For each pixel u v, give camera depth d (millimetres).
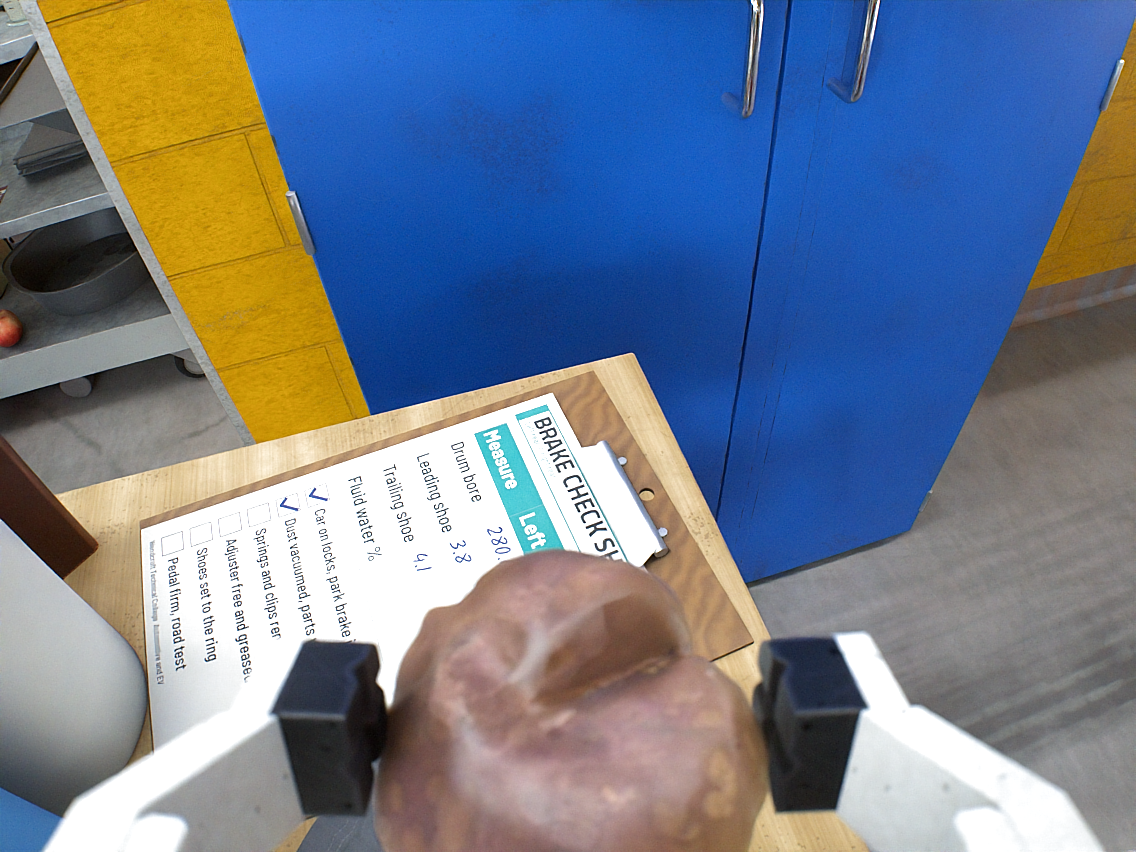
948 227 821
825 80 642
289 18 488
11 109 921
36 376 1592
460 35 532
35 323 1655
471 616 107
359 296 674
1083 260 1693
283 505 489
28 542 429
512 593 106
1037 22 648
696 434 968
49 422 1732
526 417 529
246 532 476
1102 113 1361
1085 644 1232
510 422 526
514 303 731
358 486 497
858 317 891
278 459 521
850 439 1086
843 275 831
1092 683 1184
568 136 618
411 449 515
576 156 633
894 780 82
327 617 434
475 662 100
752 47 555
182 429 1693
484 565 453
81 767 348
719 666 408
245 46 492
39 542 436
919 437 1143
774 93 639
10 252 1685
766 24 589
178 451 1649
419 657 109
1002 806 69
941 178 764
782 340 882
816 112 664
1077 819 66
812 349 910
